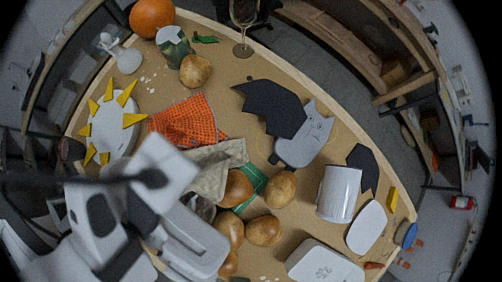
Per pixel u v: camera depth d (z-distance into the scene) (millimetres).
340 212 220
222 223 266
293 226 325
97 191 75
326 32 973
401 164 1108
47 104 749
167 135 281
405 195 327
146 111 351
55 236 51
